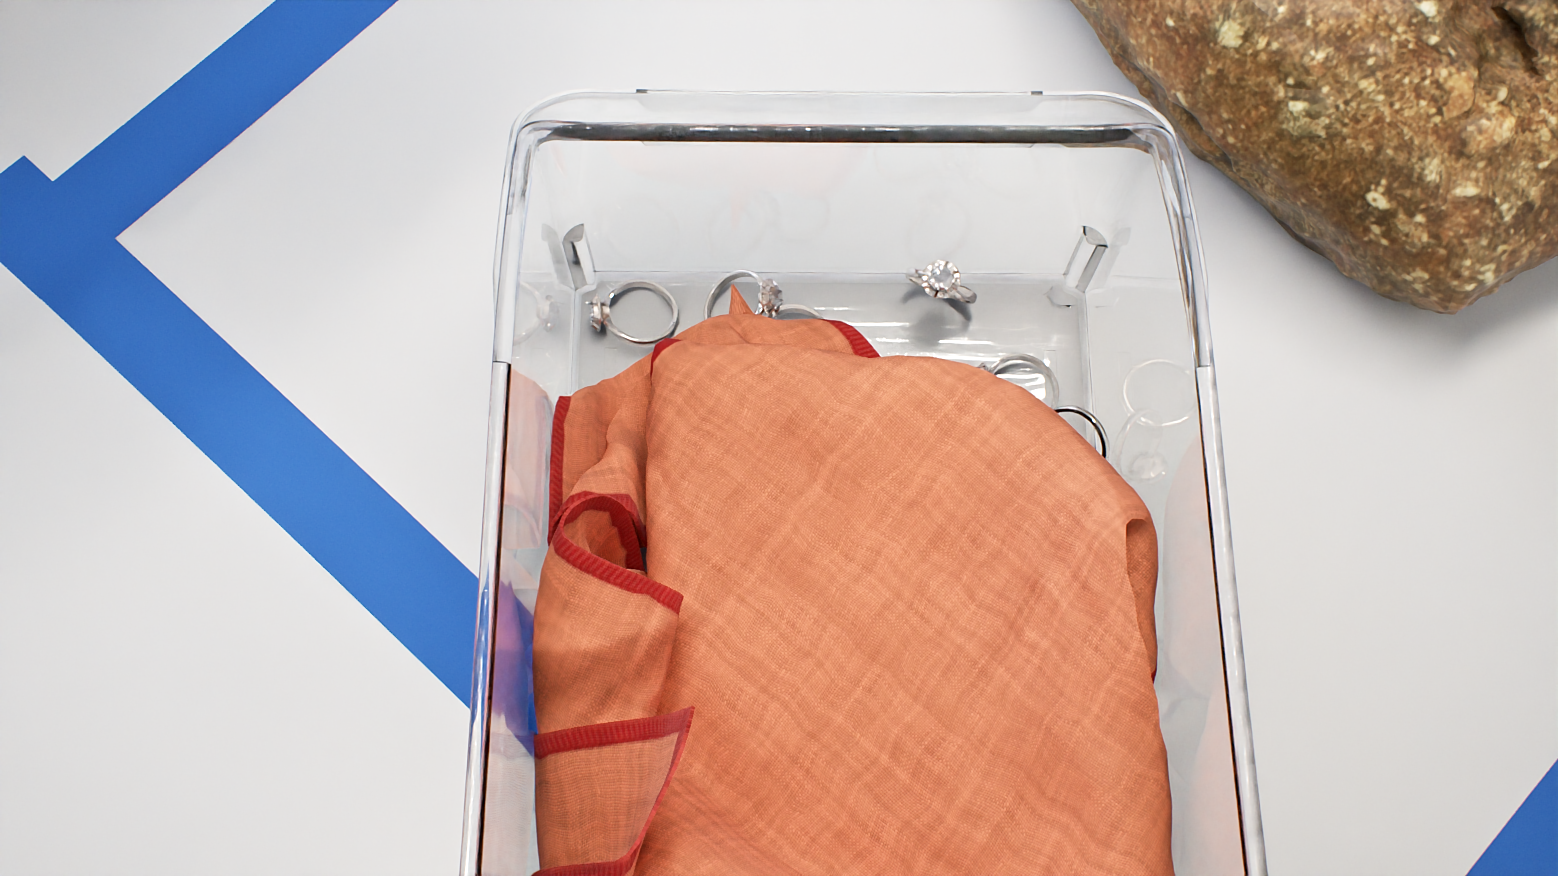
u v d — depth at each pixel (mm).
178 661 463
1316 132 456
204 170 512
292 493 478
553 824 405
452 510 477
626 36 528
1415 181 453
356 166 513
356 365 492
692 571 436
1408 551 475
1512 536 477
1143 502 416
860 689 431
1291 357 494
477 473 481
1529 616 470
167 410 486
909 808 420
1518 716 461
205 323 495
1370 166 456
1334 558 475
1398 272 468
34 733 457
